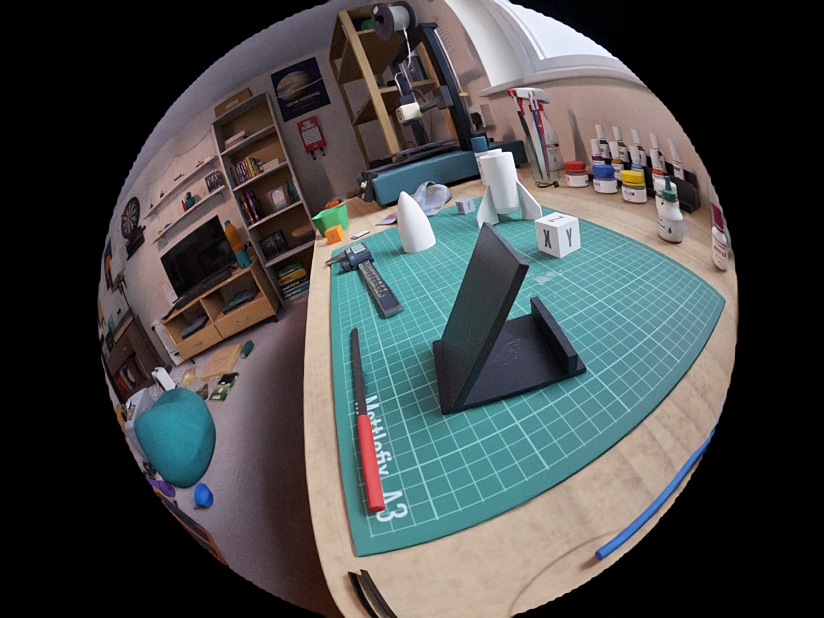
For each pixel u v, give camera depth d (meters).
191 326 1.995
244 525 0.757
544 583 0.057
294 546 0.687
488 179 0.332
